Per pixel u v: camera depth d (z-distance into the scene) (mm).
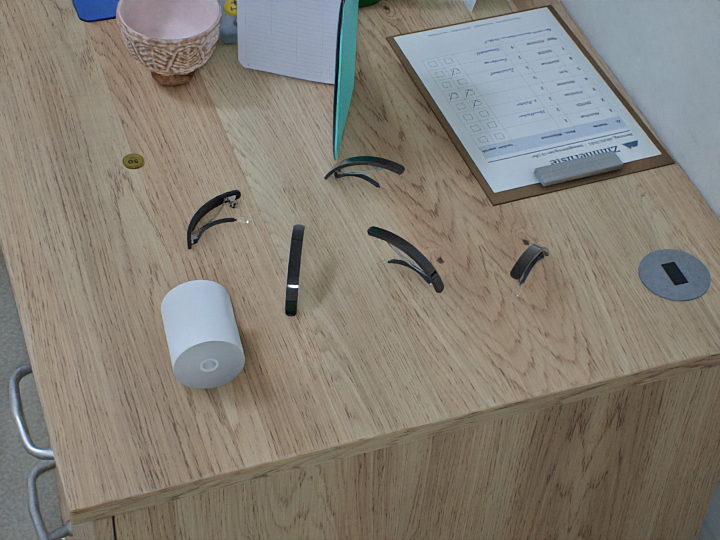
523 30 1844
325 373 1440
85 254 1538
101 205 1591
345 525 1498
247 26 1722
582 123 1721
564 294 1531
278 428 1390
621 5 1750
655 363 1470
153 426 1384
